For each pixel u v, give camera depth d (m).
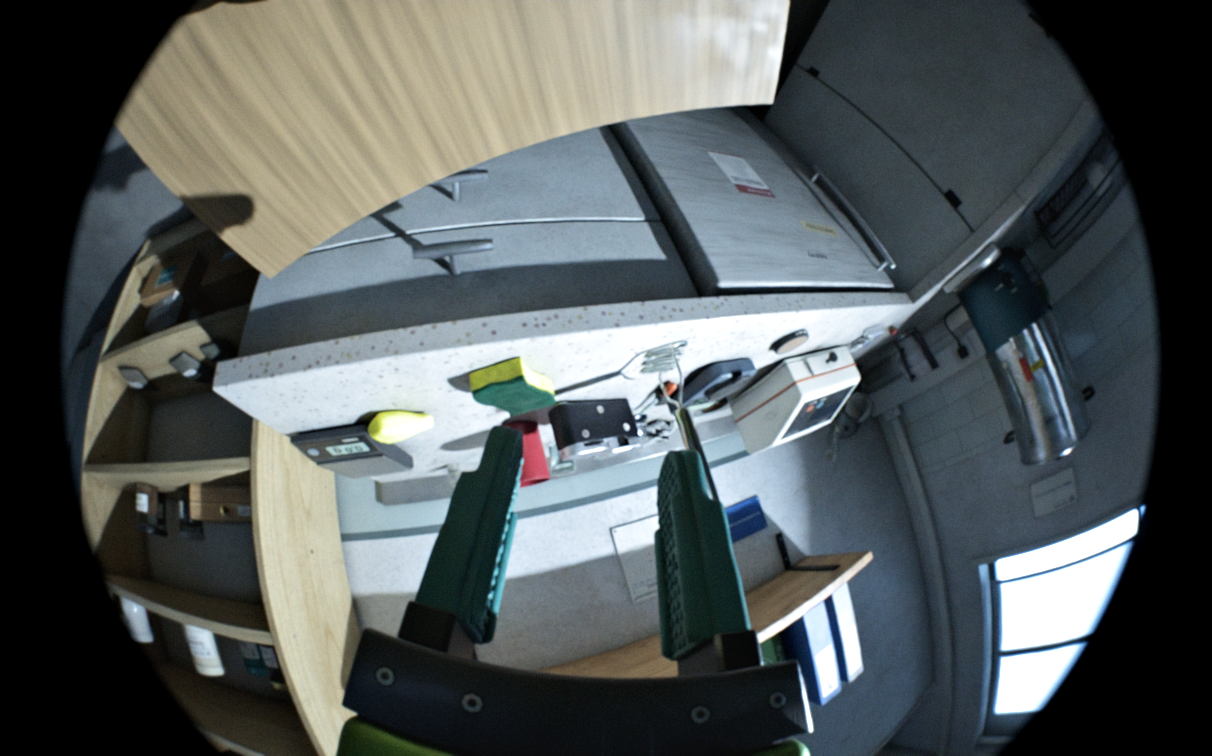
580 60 0.193
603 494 0.881
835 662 0.520
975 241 0.431
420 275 0.366
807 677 0.529
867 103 0.585
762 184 0.633
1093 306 0.302
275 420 0.314
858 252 0.630
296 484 0.510
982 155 0.357
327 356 0.273
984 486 0.748
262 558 0.325
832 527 0.979
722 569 0.083
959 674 0.568
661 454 0.964
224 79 0.076
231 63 0.071
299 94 0.129
